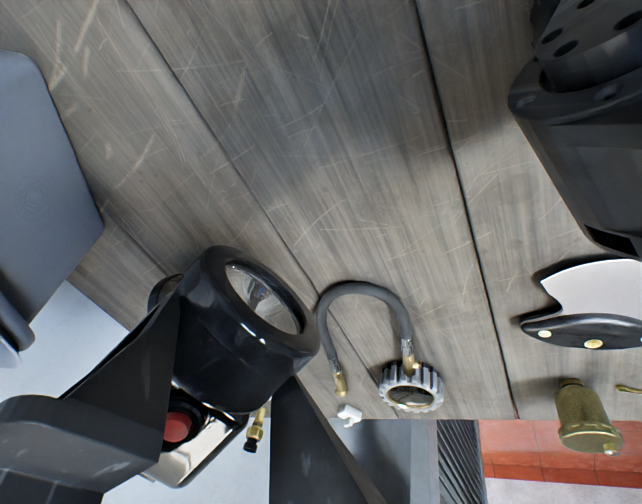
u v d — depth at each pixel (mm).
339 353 432
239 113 246
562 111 94
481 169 240
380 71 211
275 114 242
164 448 152
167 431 137
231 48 219
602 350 338
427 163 245
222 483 602
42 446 63
